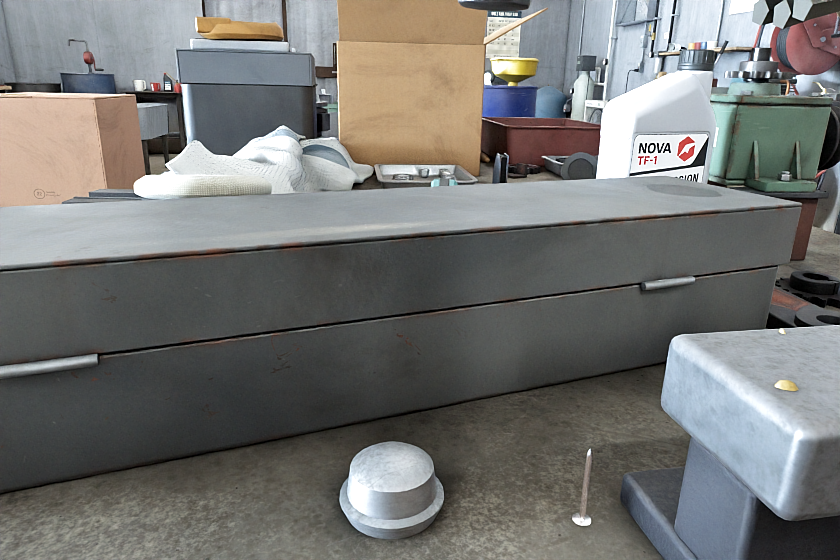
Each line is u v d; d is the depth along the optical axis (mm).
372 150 1450
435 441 392
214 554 295
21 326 309
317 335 374
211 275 338
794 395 222
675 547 285
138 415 346
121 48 7697
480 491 345
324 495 339
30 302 307
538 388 463
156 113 6388
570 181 595
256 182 604
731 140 806
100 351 327
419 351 407
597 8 7299
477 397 439
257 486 345
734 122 798
